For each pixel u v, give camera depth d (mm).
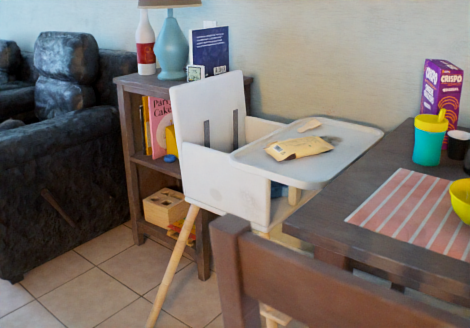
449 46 1207
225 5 1702
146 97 1750
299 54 1548
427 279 601
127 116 1766
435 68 1035
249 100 1712
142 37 1703
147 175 1939
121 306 1569
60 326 1453
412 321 274
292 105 1625
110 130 1851
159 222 1861
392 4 1285
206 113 1296
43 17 2642
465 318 258
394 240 683
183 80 1647
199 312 1541
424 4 1221
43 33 2148
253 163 1046
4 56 2542
